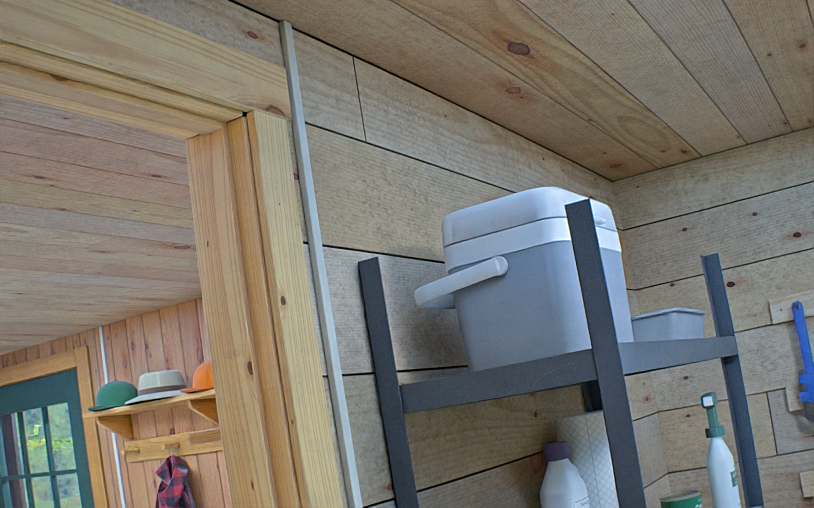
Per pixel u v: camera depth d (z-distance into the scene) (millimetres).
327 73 1359
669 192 2555
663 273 2549
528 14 1386
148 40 993
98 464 3735
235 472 1118
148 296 3281
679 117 2081
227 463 1132
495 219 1295
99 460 3733
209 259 1163
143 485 3602
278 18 1263
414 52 1471
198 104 1084
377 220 1389
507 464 1590
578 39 1517
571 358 1124
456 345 1522
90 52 907
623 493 1071
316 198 1256
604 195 2534
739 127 2249
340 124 1358
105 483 3723
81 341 3863
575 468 1653
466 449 1468
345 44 1394
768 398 2379
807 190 2342
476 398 1190
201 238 1174
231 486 1126
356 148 1384
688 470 2469
